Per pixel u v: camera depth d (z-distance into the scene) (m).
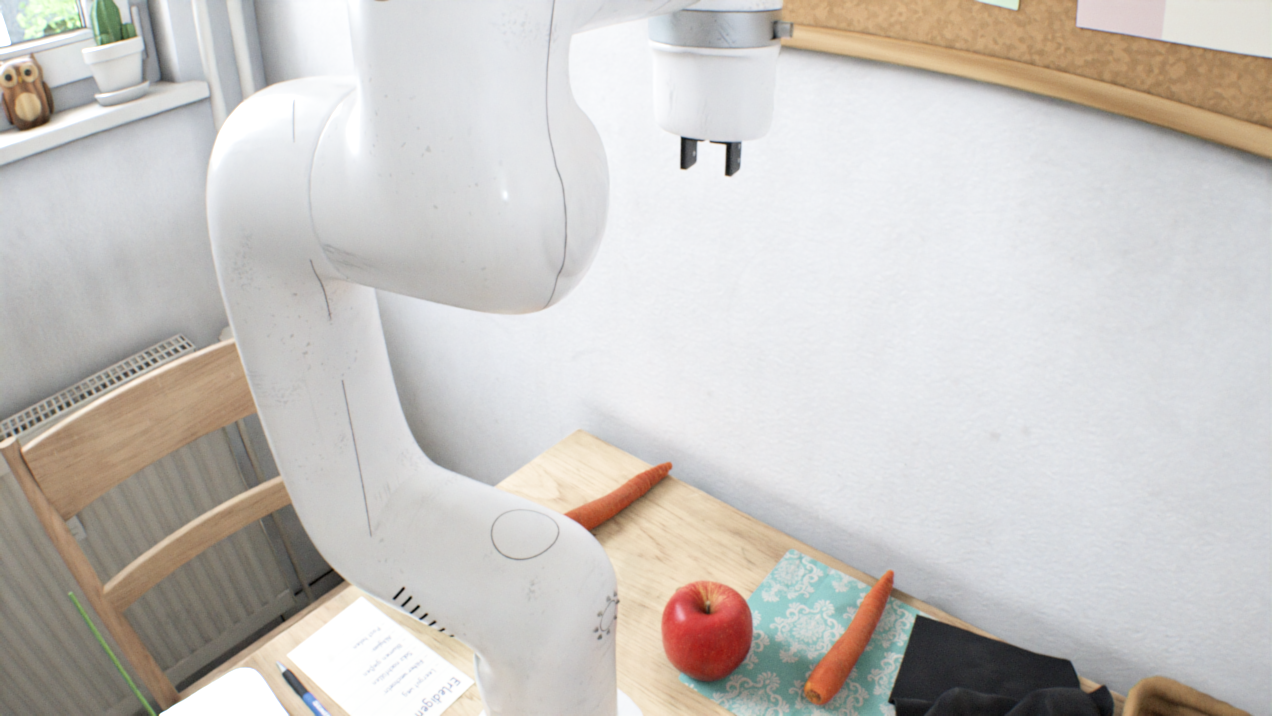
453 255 0.219
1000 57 0.419
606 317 0.789
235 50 0.975
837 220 0.564
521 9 0.187
